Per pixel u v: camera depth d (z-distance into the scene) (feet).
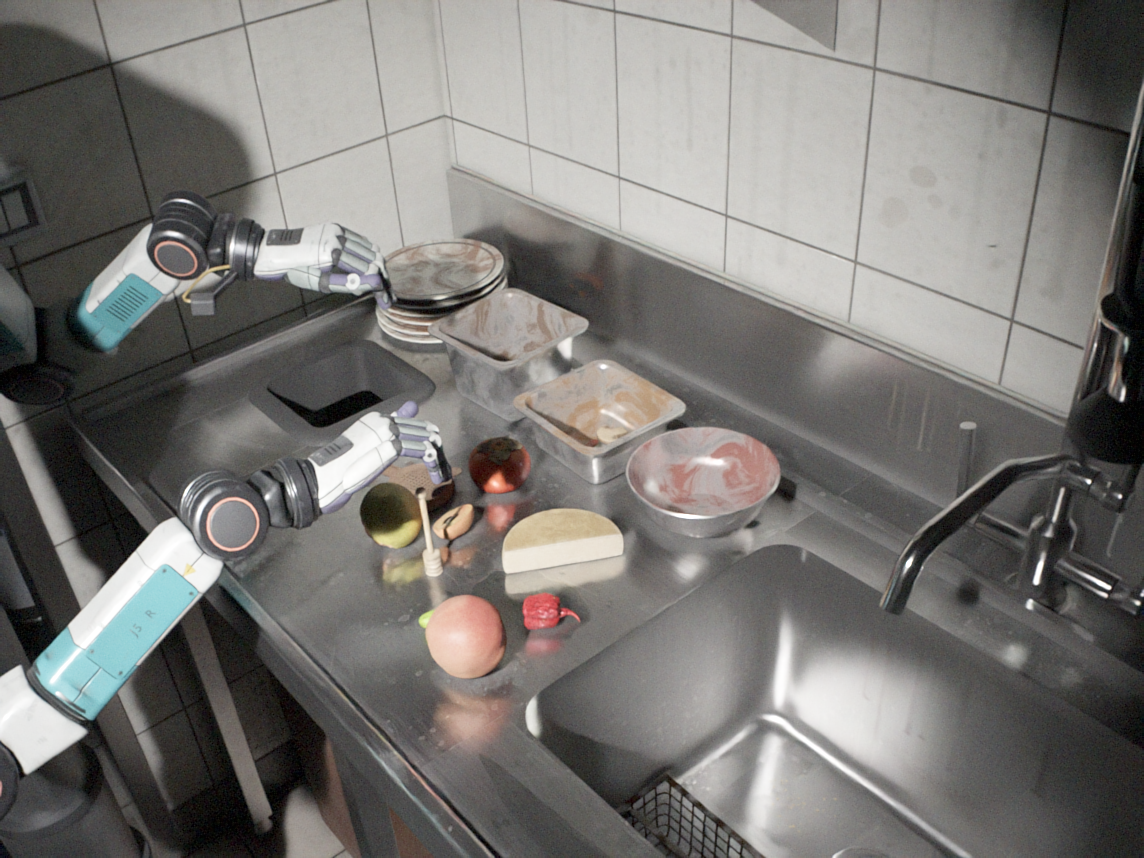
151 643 3.198
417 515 4.113
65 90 4.496
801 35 3.730
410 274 5.451
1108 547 3.551
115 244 4.935
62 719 3.119
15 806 4.075
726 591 3.975
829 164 3.885
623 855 3.024
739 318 4.480
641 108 4.517
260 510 3.216
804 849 4.058
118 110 4.672
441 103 5.651
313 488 3.299
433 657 3.506
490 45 5.128
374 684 3.623
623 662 3.764
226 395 5.187
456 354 4.767
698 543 4.028
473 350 4.600
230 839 6.928
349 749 3.517
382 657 3.718
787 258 4.238
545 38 4.799
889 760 4.095
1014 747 3.551
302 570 4.122
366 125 5.443
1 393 4.514
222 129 5.000
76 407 5.174
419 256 5.602
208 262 3.983
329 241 3.939
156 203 4.969
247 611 3.896
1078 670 3.383
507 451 4.285
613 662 3.725
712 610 3.974
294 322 5.600
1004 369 3.675
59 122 4.541
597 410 4.733
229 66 4.884
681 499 4.239
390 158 5.619
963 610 3.633
